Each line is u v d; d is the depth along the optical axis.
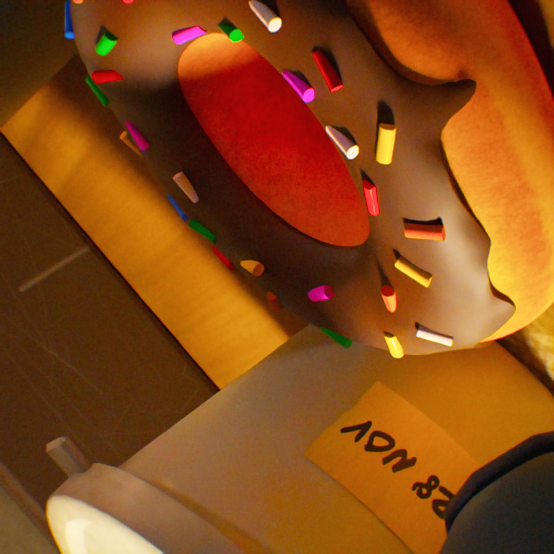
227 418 0.283
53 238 0.418
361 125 0.205
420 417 0.275
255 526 0.257
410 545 0.260
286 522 0.258
